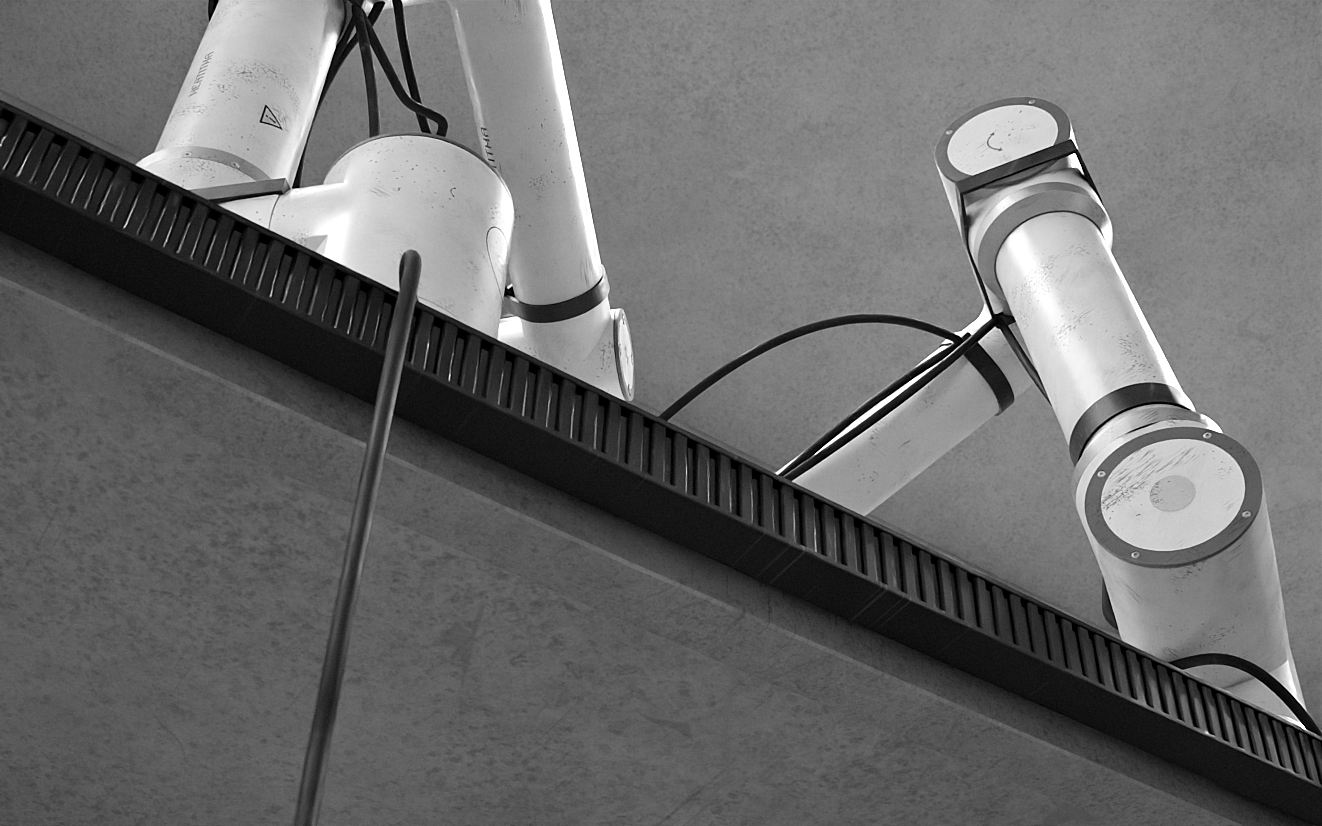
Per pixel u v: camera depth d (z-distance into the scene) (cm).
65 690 95.9
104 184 70.8
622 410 81.3
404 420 78.1
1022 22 283.1
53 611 90.8
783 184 308.2
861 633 87.4
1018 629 88.4
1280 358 334.5
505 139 132.7
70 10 283.8
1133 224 312.3
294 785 101.9
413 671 93.5
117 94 296.2
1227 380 339.0
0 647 93.3
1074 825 103.3
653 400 346.3
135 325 72.1
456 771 100.2
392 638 91.5
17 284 69.6
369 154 95.7
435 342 76.8
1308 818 98.4
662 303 328.4
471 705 95.5
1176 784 95.2
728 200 311.0
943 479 360.5
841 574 83.1
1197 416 113.7
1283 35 282.5
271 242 74.3
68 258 70.2
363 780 101.2
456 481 77.6
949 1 280.7
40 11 283.9
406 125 300.6
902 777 99.7
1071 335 123.2
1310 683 409.2
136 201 70.9
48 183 68.5
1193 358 335.1
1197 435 110.0
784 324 331.5
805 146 302.3
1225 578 105.0
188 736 98.7
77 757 100.8
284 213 92.8
